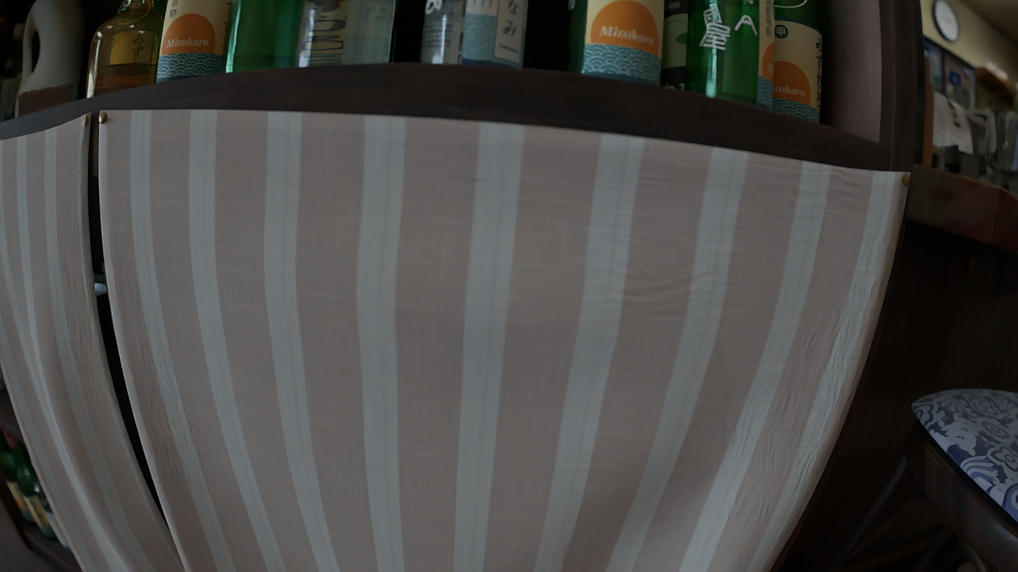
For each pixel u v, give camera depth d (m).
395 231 0.299
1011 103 1.751
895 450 0.619
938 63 1.594
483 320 0.305
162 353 0.337
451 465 0.342
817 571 0.632
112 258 0.311
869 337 0.303
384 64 0.273
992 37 1.670
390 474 0.346
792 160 0.272
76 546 0.443
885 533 0.680
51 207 0.299
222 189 0.294
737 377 0.319
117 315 0.324
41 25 0.351
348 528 0.368
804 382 0.318
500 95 0.277
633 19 0.285
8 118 0.429
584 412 0.330
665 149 0.275
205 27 0.304
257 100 0.280
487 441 0.337
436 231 0.299
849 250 0.288
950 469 0.315
